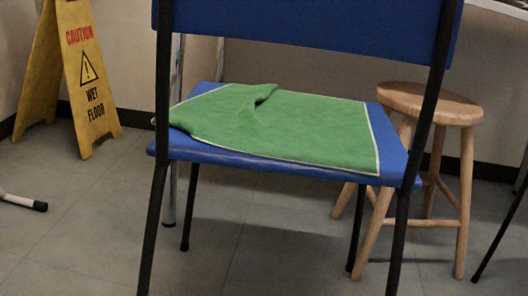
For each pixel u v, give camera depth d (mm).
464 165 1119
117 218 1323
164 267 1143
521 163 1703
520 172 1708
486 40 1656
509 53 1656
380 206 1126
